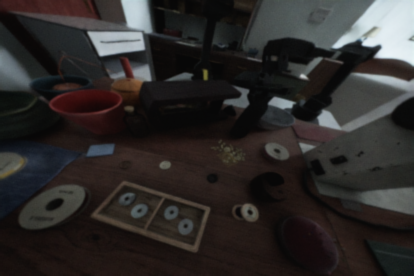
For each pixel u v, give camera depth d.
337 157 0.253
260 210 0.218
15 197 0.176
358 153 0.225
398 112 0.174
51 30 0.636
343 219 0.230
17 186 0.186
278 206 0.228
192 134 0.332
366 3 1.221
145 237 0.169
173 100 0.241
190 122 0.342
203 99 0.274
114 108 0.232
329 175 0.258
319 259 0.151
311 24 1.412
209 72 0.715
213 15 0.503
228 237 0.183
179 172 0.246
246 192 0.238
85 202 0.183
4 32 0.625
